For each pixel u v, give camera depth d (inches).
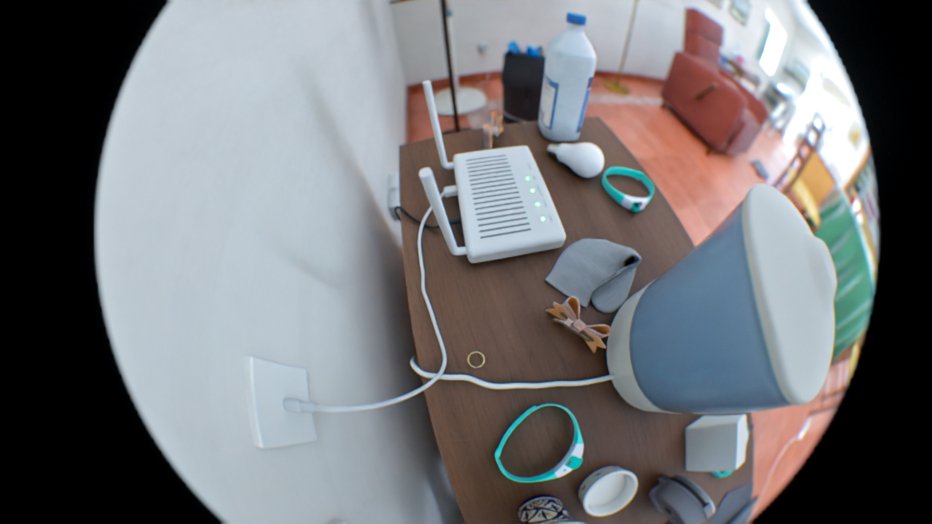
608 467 6.62
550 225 12.46
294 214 8.66
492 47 60.43
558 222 12.57
